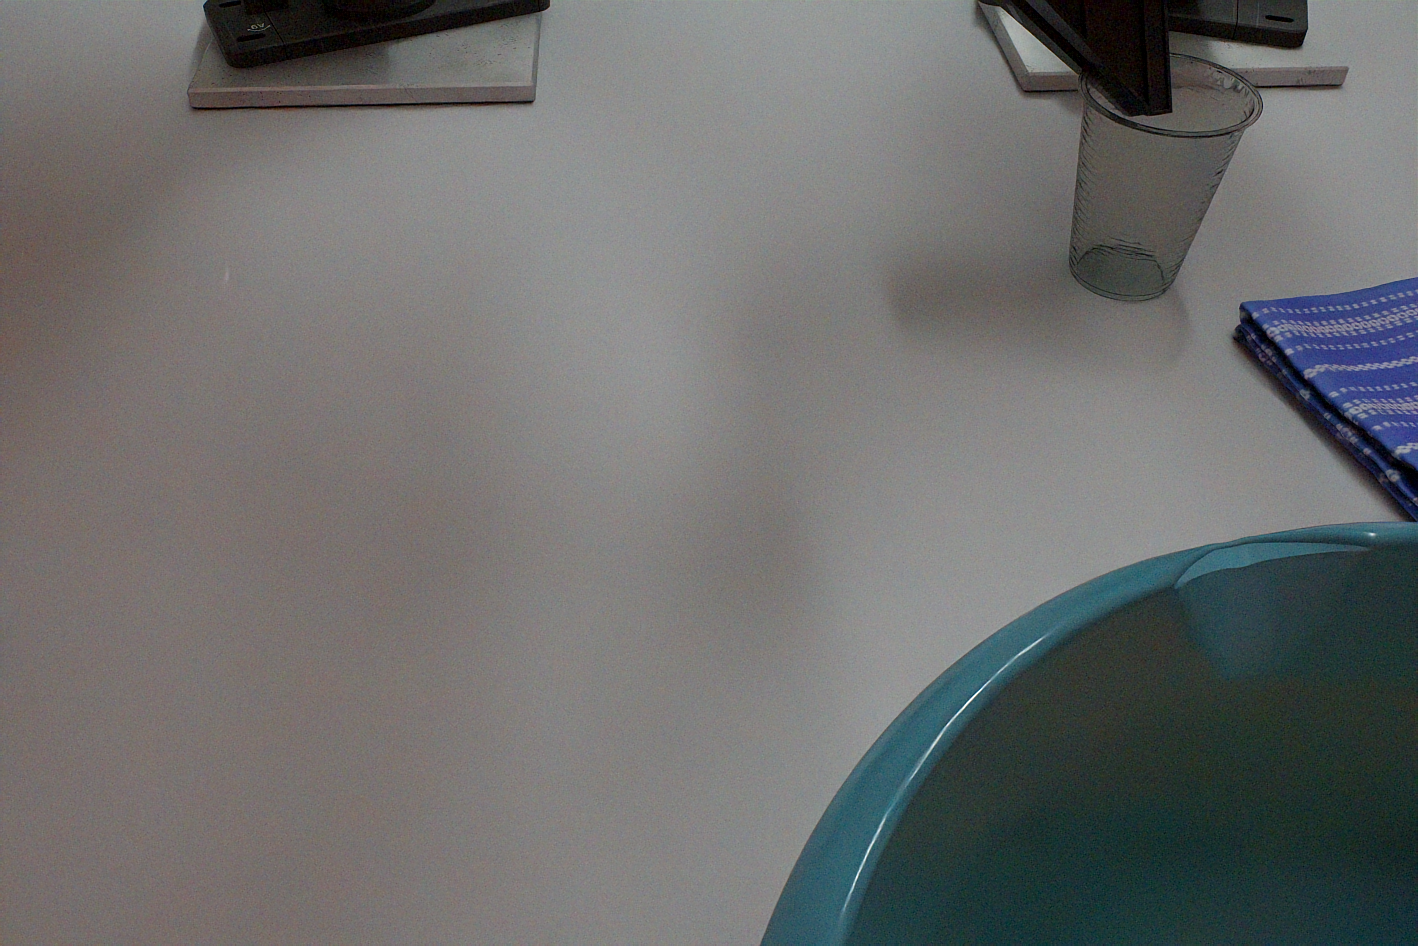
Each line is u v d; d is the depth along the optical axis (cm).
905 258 60.6
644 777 40.0
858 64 74.9
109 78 72.6
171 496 48.6
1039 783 28.1
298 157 66.6
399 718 41.4
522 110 70.5
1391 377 52.7
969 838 26.5
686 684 42.6
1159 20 55.5
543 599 45.1
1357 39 78.1
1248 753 31.5
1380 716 31.3
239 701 41.9
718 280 59.2
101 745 40.6
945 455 50.8
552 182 65.1
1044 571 46.4
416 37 74.1
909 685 42.6
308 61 71.8
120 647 43.4
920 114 70.7
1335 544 29.3
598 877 37.5
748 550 47.0
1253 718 30.8
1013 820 27.8
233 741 40.7
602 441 51.1
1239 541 30.1
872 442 51.3
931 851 25.2
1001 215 63.4
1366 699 31.0
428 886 37.2
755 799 39.4
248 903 36.8
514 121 69.6
